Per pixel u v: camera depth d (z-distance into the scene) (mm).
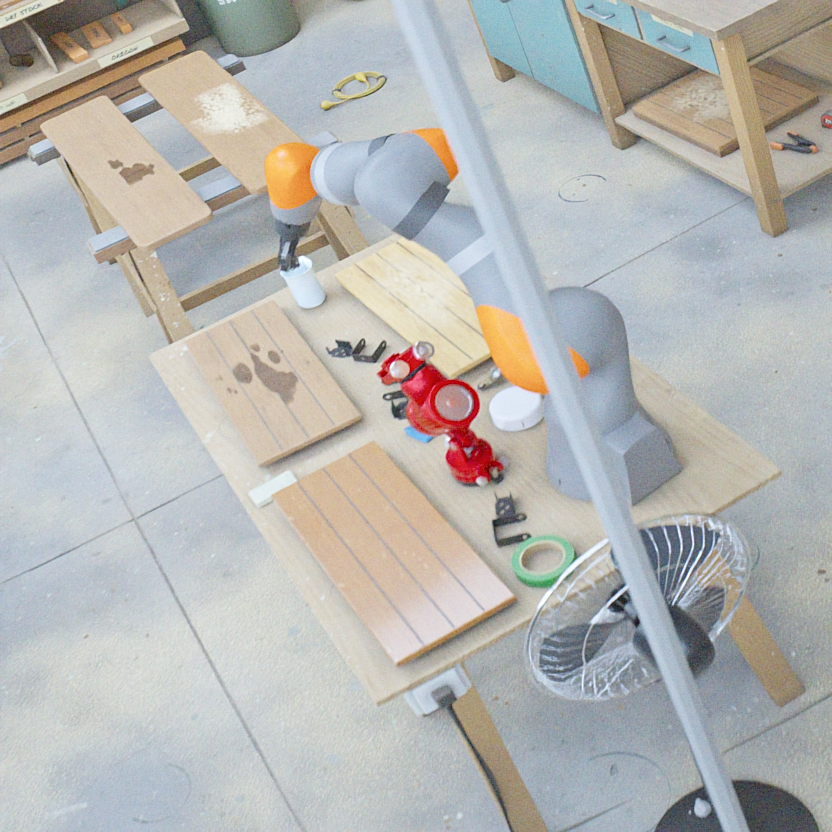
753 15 3764
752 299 3930
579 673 2945
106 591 3620
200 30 6928
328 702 3073
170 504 3876
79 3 6628
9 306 5152
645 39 4242
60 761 3115
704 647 1970
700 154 4433
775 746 2621
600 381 2433
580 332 2341
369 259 3384
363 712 3018
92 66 6181
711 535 2082
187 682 3246
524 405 2740
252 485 2812
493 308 2372
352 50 6304
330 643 3238
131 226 3947
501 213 778
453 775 2792
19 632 3562
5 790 3071
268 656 3254
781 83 4582
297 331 3262
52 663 3425
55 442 4300
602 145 4935
